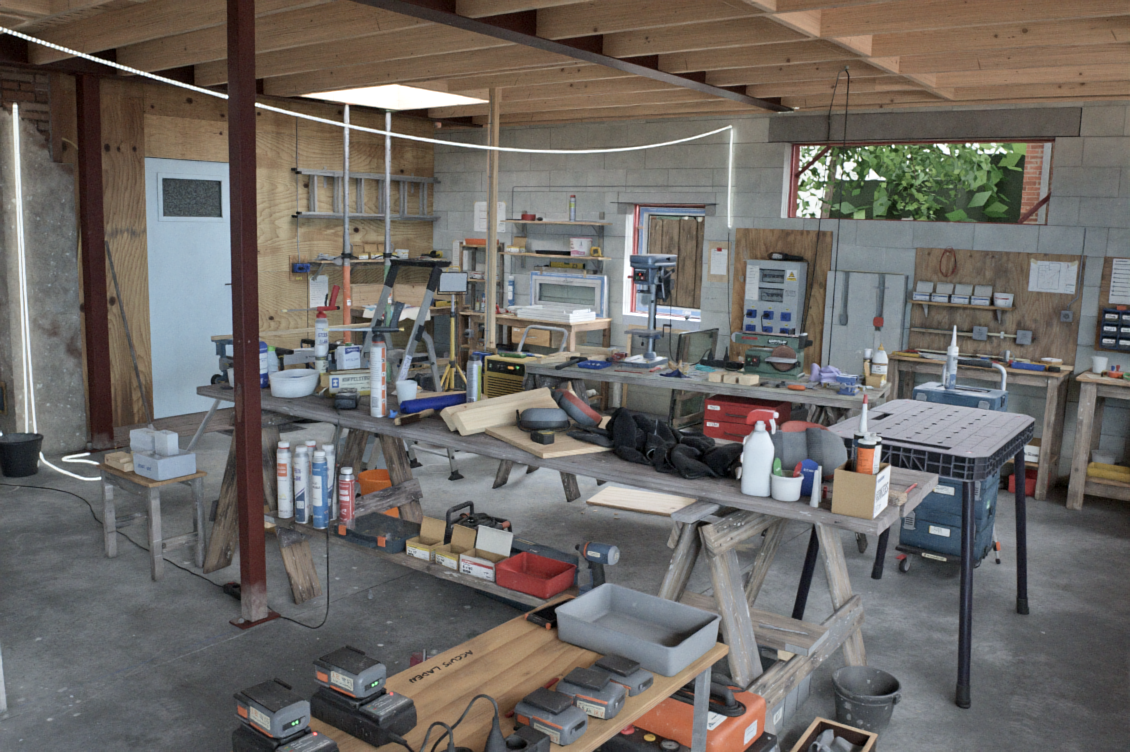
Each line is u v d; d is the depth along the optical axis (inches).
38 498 218.25
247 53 140.71
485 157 369.46
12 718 121.85
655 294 232.11
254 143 143.75
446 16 172.72
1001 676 142.62
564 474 230.16
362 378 169.10
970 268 262.67
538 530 207.73
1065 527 218.30
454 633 154.09
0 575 170.64
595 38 211.56
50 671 135.32
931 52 192.93
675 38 202.31
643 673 72.43
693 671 75.77
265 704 59.52
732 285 310.05
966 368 249.12
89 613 156.07
